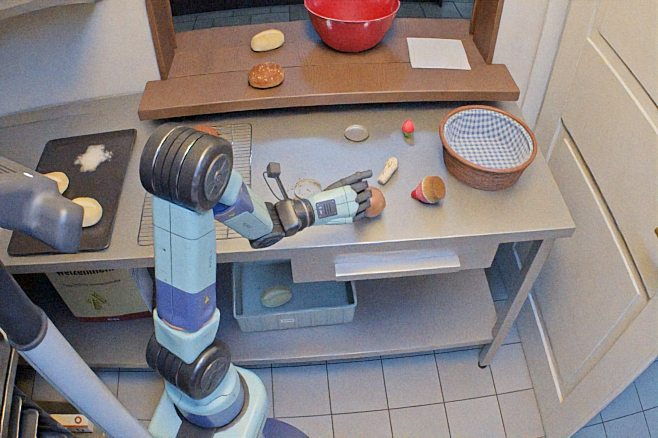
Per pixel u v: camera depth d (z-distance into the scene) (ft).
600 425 5.817
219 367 2.876
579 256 4.967
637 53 3.590
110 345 5.516
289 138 4.658
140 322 5.738
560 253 5.398
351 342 5.719
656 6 3.199
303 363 6.359
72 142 4.595
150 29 4.372
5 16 2.981
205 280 2.512
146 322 5.744
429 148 4.631
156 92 4.674
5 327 1.316
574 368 5.097
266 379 6.198
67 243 1.196
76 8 4.019
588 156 4.607
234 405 3.199
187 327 2.556
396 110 4.958
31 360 1.460
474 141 4.667
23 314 1.348
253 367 6.291
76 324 5.648
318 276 4.279
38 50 4.251
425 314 5.969
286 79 4.799
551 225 4.114
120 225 3.975
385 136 4.711
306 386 6.165
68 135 4.683
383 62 5.026
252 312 5.891
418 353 6.492
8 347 3.271
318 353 5.620
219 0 11.700
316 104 4.737
